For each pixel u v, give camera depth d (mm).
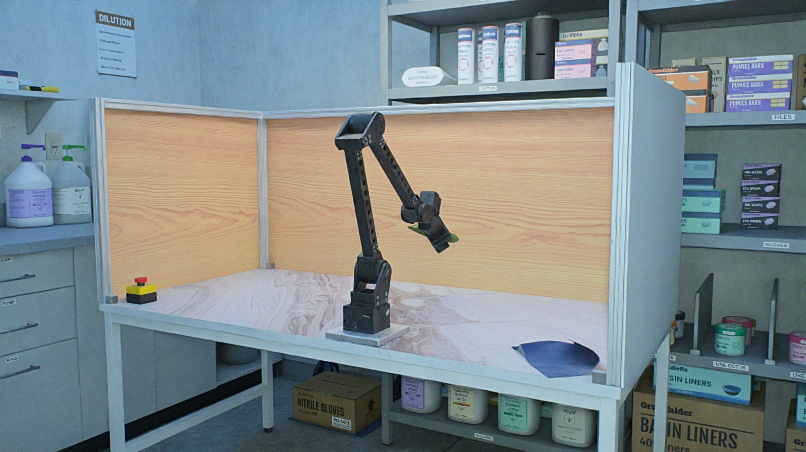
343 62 3306
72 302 2533
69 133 3131
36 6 2967
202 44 3767
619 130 1355
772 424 2493
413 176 2513
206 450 2753
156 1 3515
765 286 2466
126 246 2292
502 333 1824
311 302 2213
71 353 2540
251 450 2752
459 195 2427
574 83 2284
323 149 2703
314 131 2717
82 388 2587
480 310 2097
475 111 2358
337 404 2926
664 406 2097
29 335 2395
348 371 3449
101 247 2179
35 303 2409
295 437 2880
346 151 1688
